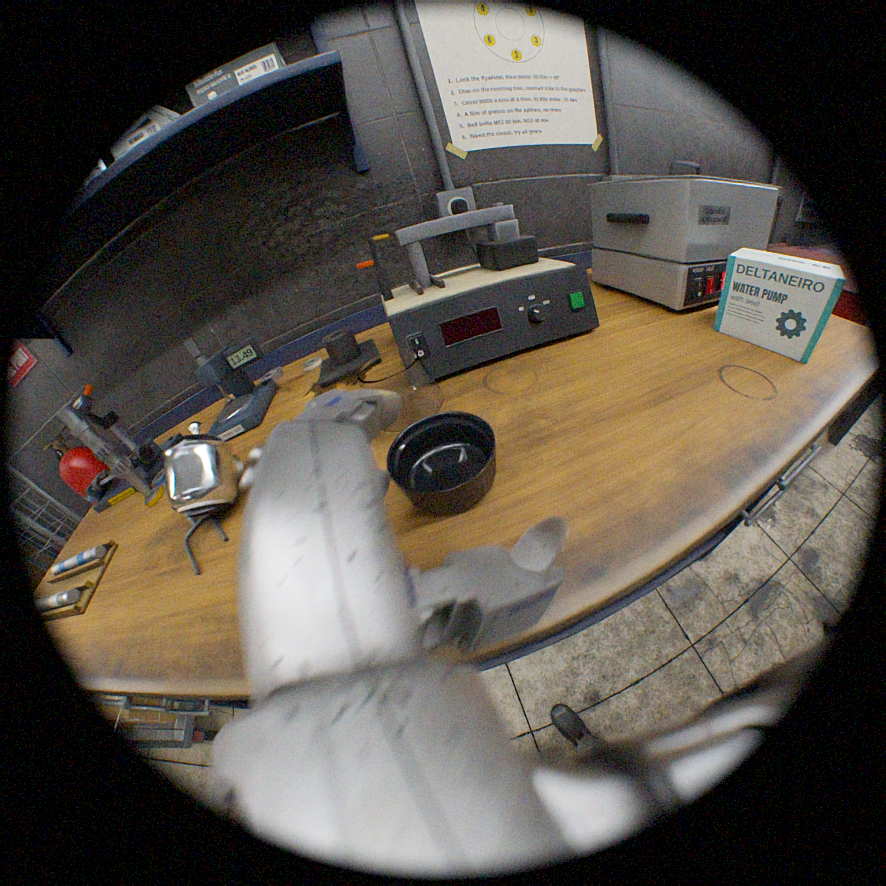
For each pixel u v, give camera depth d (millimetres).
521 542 97
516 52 312
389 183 474
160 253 399
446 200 493
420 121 397
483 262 422
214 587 210
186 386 607
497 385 335
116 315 426
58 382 431
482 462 243
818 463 772
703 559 770
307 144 376
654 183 274
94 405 516
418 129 408
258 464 66
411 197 505
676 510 164
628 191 324
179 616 188
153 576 233
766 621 524
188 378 597
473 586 74
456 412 249
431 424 257
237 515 280
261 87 200
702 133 439
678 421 220
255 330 592
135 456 389
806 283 171
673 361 286
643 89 367
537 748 535
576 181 533
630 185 313
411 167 461
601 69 333
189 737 515
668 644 628
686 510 161
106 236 301
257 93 207
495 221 362
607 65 320
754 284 229
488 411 303
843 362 189
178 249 412
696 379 253
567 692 635
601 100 391
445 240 586
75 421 262
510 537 192
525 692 671
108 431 576
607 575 152
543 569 84
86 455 509
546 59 324
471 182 507
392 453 235
